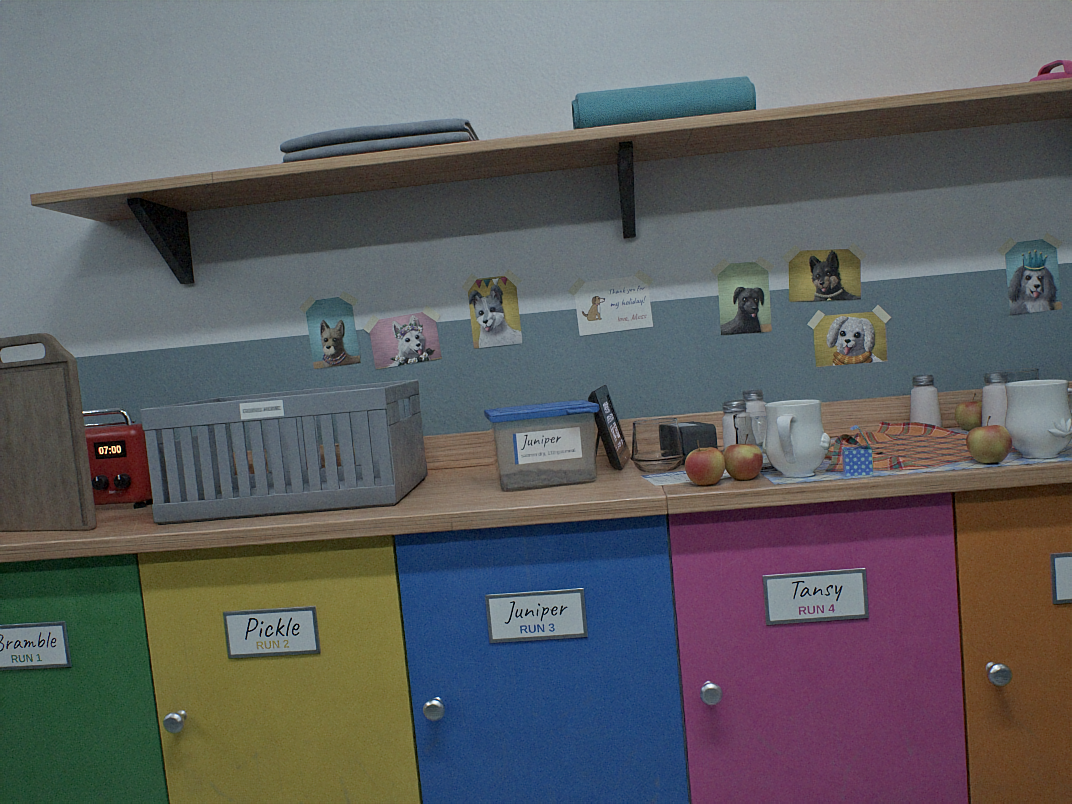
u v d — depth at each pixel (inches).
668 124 57.66
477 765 51.69
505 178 67.72
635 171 66.90
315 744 52.42
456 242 68.34
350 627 51.77
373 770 52.23
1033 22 63.87
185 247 69.07
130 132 69.87
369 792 52.34
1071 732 48.79
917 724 49.46
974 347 65.71
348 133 59.63
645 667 50.50
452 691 51.52
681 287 67.18
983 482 47.17
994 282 65.29
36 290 71.35
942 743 49.41
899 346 66.15
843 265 66.06
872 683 49.52
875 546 49.02
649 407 67.96
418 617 51.39
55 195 61.33
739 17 65.55
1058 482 46.86
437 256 68.53
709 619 50.03
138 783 53.52
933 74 64.69
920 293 65.78
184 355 70.68
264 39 68.53
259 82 68.78
